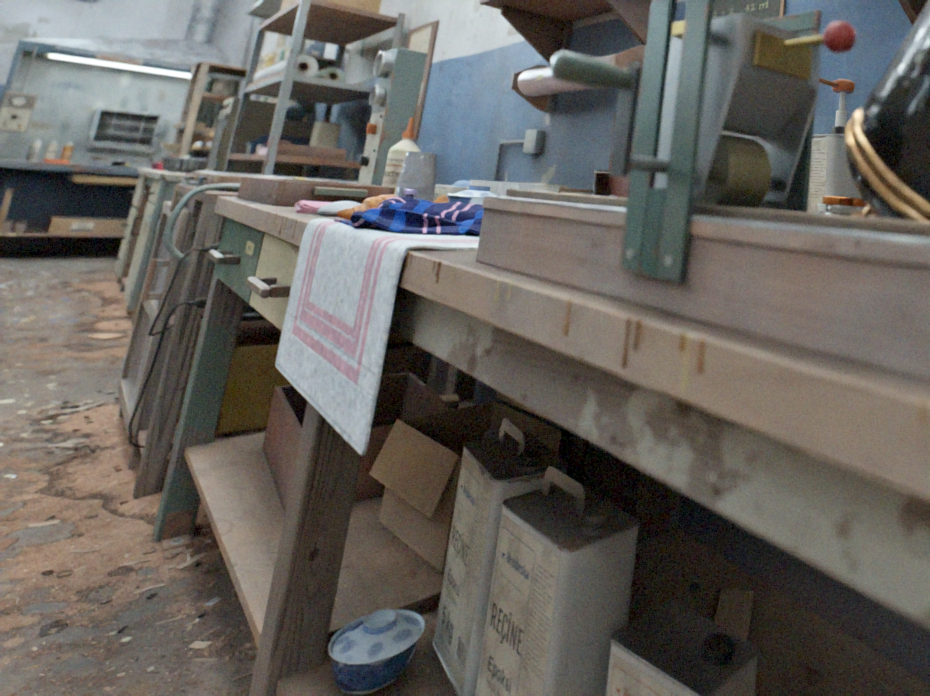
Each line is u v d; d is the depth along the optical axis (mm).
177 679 1187
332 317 913
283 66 3340
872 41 1420
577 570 785
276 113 3127
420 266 760
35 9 6156
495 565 867
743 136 644
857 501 361
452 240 930
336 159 3343
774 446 406
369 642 911
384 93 2344
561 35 2335
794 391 368
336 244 967
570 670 771
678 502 1447
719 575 1258
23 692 1134
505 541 862
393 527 1324
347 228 980
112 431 2201
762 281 442
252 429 2011
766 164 575
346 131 4032
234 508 1372
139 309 2378
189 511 1647
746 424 387
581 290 581
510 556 849
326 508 976
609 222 572
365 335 812
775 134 611
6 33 6014
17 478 1869
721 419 440
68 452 2050
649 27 576
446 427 1476
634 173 550
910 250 369
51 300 4132
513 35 2663
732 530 1424
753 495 410
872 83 1399
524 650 793
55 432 2194
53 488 1828
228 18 7195
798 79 574
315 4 3280
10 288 4398
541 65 2312
